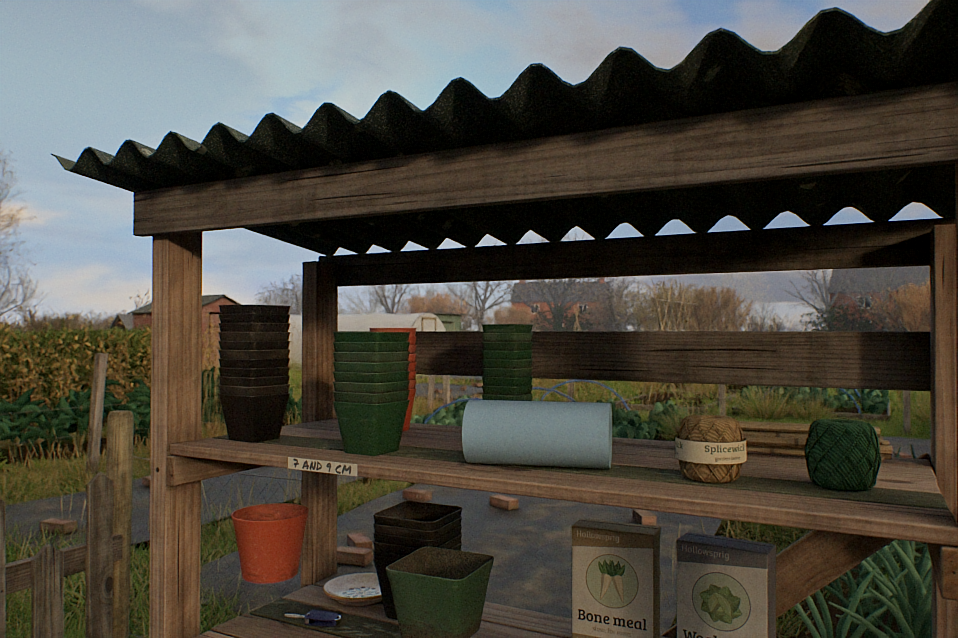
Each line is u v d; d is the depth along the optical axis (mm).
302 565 1571
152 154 1073
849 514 757
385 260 1570
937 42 690
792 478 943
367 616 1364
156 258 1244
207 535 4808
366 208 1010
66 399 8445
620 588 1207
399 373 1140
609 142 847
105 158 1143
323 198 1046
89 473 6876
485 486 948
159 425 1236
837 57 731
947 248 1026
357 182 1018
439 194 955
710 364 1249
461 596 1053
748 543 1139
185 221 1180
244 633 1283
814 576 1170
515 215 1281
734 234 1233
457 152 943
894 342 1120
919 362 1105
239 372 1239
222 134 1033
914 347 1108
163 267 1236
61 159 1187
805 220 1230
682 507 829
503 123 945
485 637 1268
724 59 747
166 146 1073
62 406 8123
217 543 4806
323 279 1584
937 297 1031
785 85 733
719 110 835
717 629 1123
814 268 1175
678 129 810
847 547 1148
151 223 1218
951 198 1055
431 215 1365
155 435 1240
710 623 1129
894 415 11236
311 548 1559
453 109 873
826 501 815
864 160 724
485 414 1011
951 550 705
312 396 1563
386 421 1119
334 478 1613
